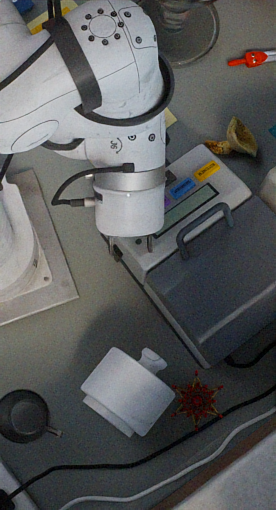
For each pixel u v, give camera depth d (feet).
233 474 2.669
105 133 2.630
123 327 3.572
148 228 3.060
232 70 3.826
